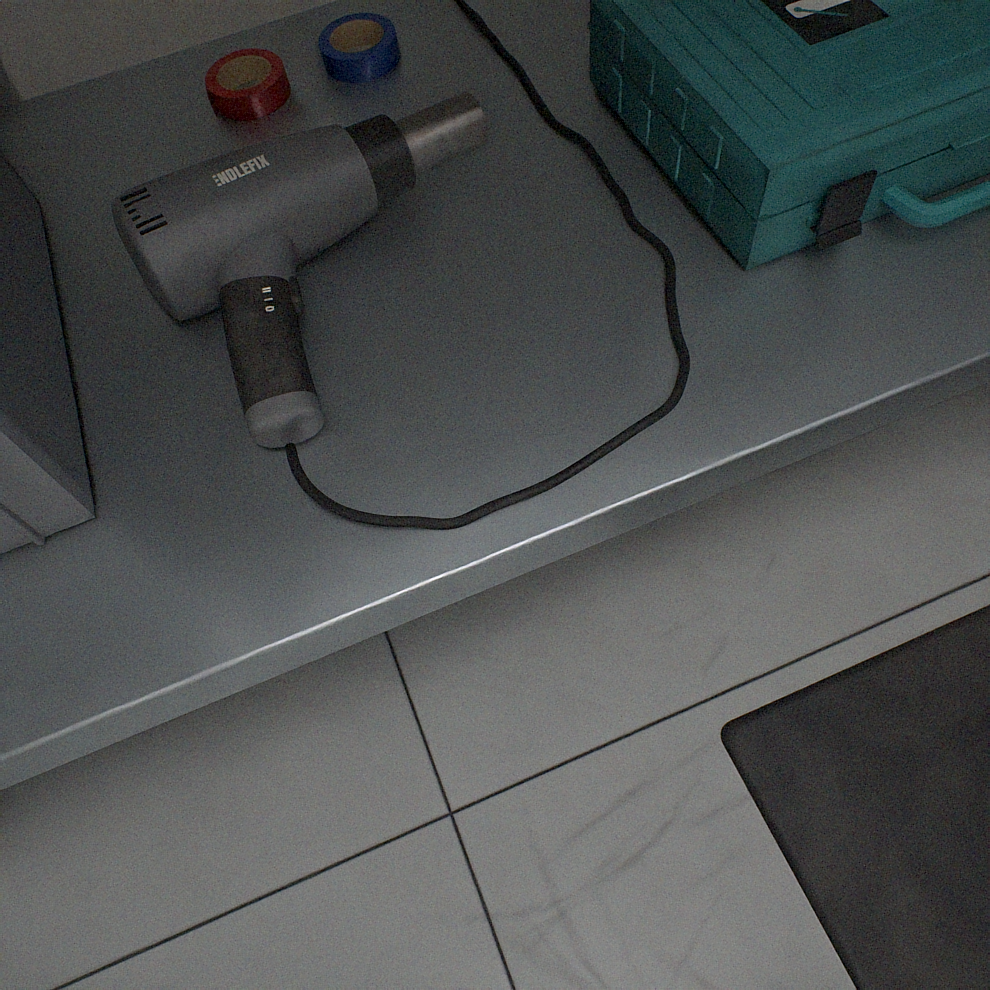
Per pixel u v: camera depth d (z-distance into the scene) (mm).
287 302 480
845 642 614
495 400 478
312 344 511
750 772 571
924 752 567
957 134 476
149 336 526
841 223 484
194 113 635
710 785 574
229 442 480
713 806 567
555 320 503
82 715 408
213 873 574
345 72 628
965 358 464
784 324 486
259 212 483
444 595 444
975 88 457
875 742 573
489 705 615
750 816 562
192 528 454
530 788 583
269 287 476
